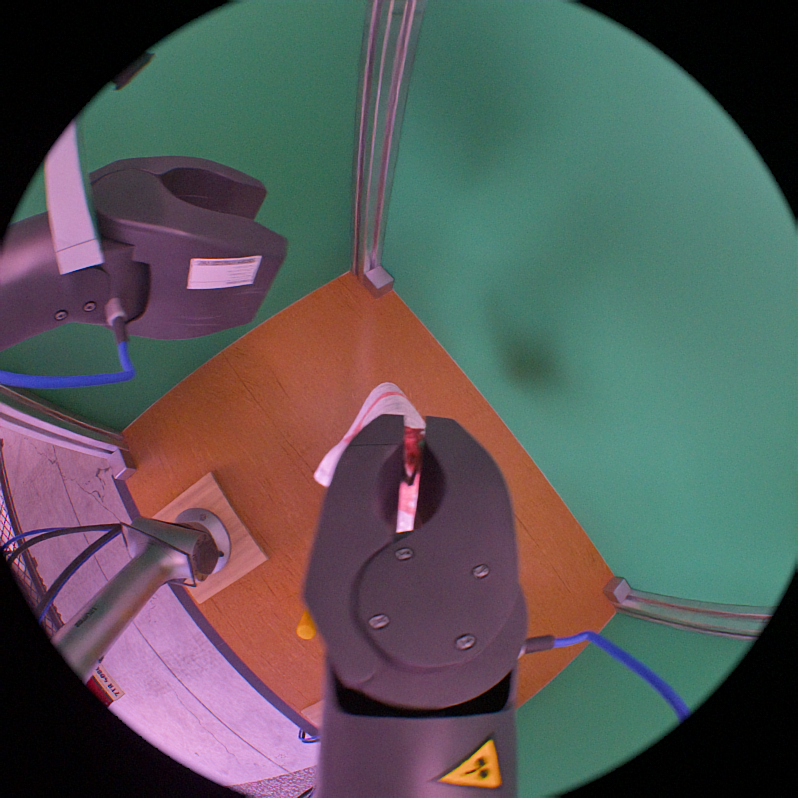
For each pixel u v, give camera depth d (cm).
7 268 5.3
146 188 10.5
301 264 48.8
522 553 49.5
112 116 10.9
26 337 8.2
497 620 7.5
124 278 11.5
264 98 20.5
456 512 10.7
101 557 96.0
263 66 16.8
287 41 15.4
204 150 21.6
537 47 12.9
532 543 50.1
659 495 31.1
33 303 7.4
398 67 21.9
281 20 12.6
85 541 95.9
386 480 13.9
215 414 49.3
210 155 22.6
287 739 84.2
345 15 14.9
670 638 30.2
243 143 24.0
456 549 9.5
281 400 51.6
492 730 5.5
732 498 20.6
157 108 13.8
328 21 15.0
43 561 82.6
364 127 30.1
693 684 17.9
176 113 15.8
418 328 58.2
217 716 81.9
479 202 30.6
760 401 15.0
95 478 106.5
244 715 85.6
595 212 21.0
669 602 34.7
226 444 48.3
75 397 30.7
